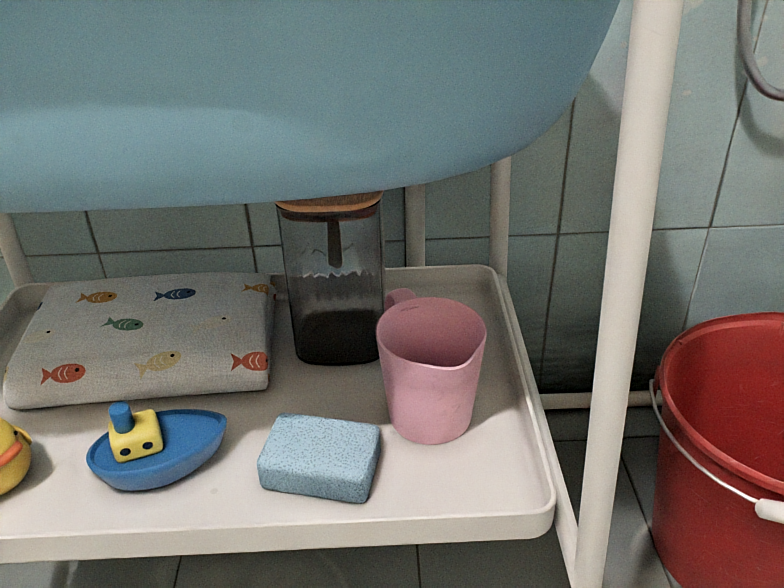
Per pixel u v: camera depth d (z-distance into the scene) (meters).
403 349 0.694
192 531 0.565
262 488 0.634
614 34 0.831
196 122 0.376
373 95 0.377
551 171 0.927
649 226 0.380
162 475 0.616
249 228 0.962
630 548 0.936
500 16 0.366
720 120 0.896
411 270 0.850
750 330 0.898
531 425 0.651
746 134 0.907
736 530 0.761
